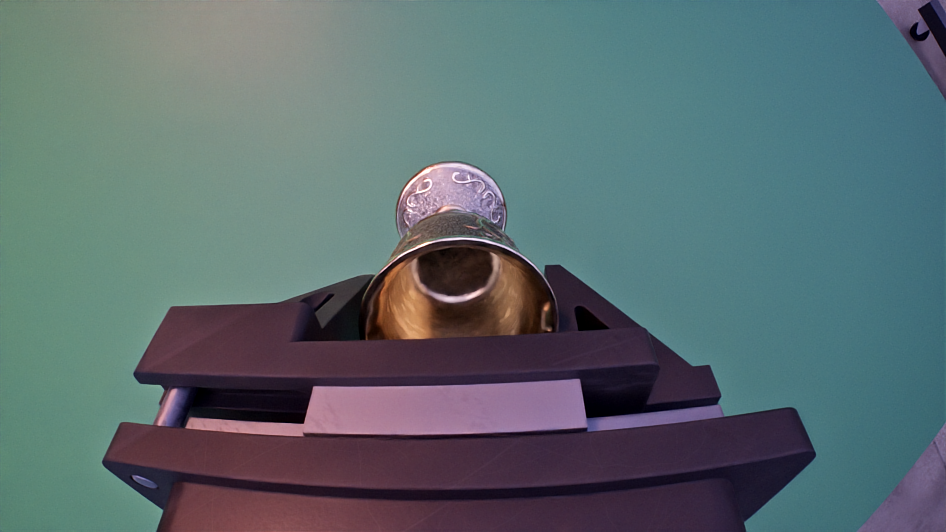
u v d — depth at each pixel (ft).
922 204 0.929
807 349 0.926
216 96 0.944
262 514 0.174
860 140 0.933
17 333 0.940
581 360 0.210
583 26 0.941
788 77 0.936
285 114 0.942
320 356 0.224
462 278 0.447
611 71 0.939
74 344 0.938
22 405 0.936
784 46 0.938
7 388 0.937
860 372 0.924
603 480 0.165
